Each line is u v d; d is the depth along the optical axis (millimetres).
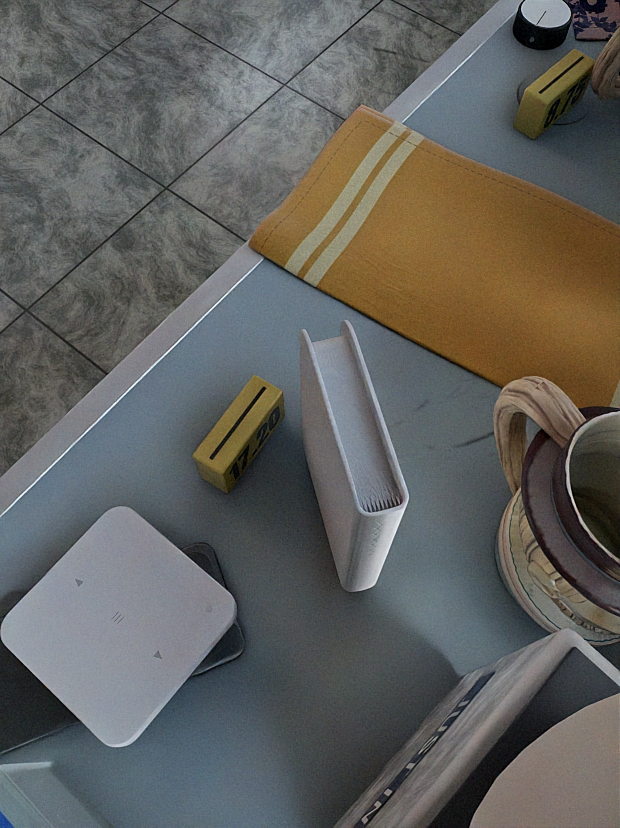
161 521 478
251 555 469
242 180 1313
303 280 558
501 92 643
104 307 1199
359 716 428
